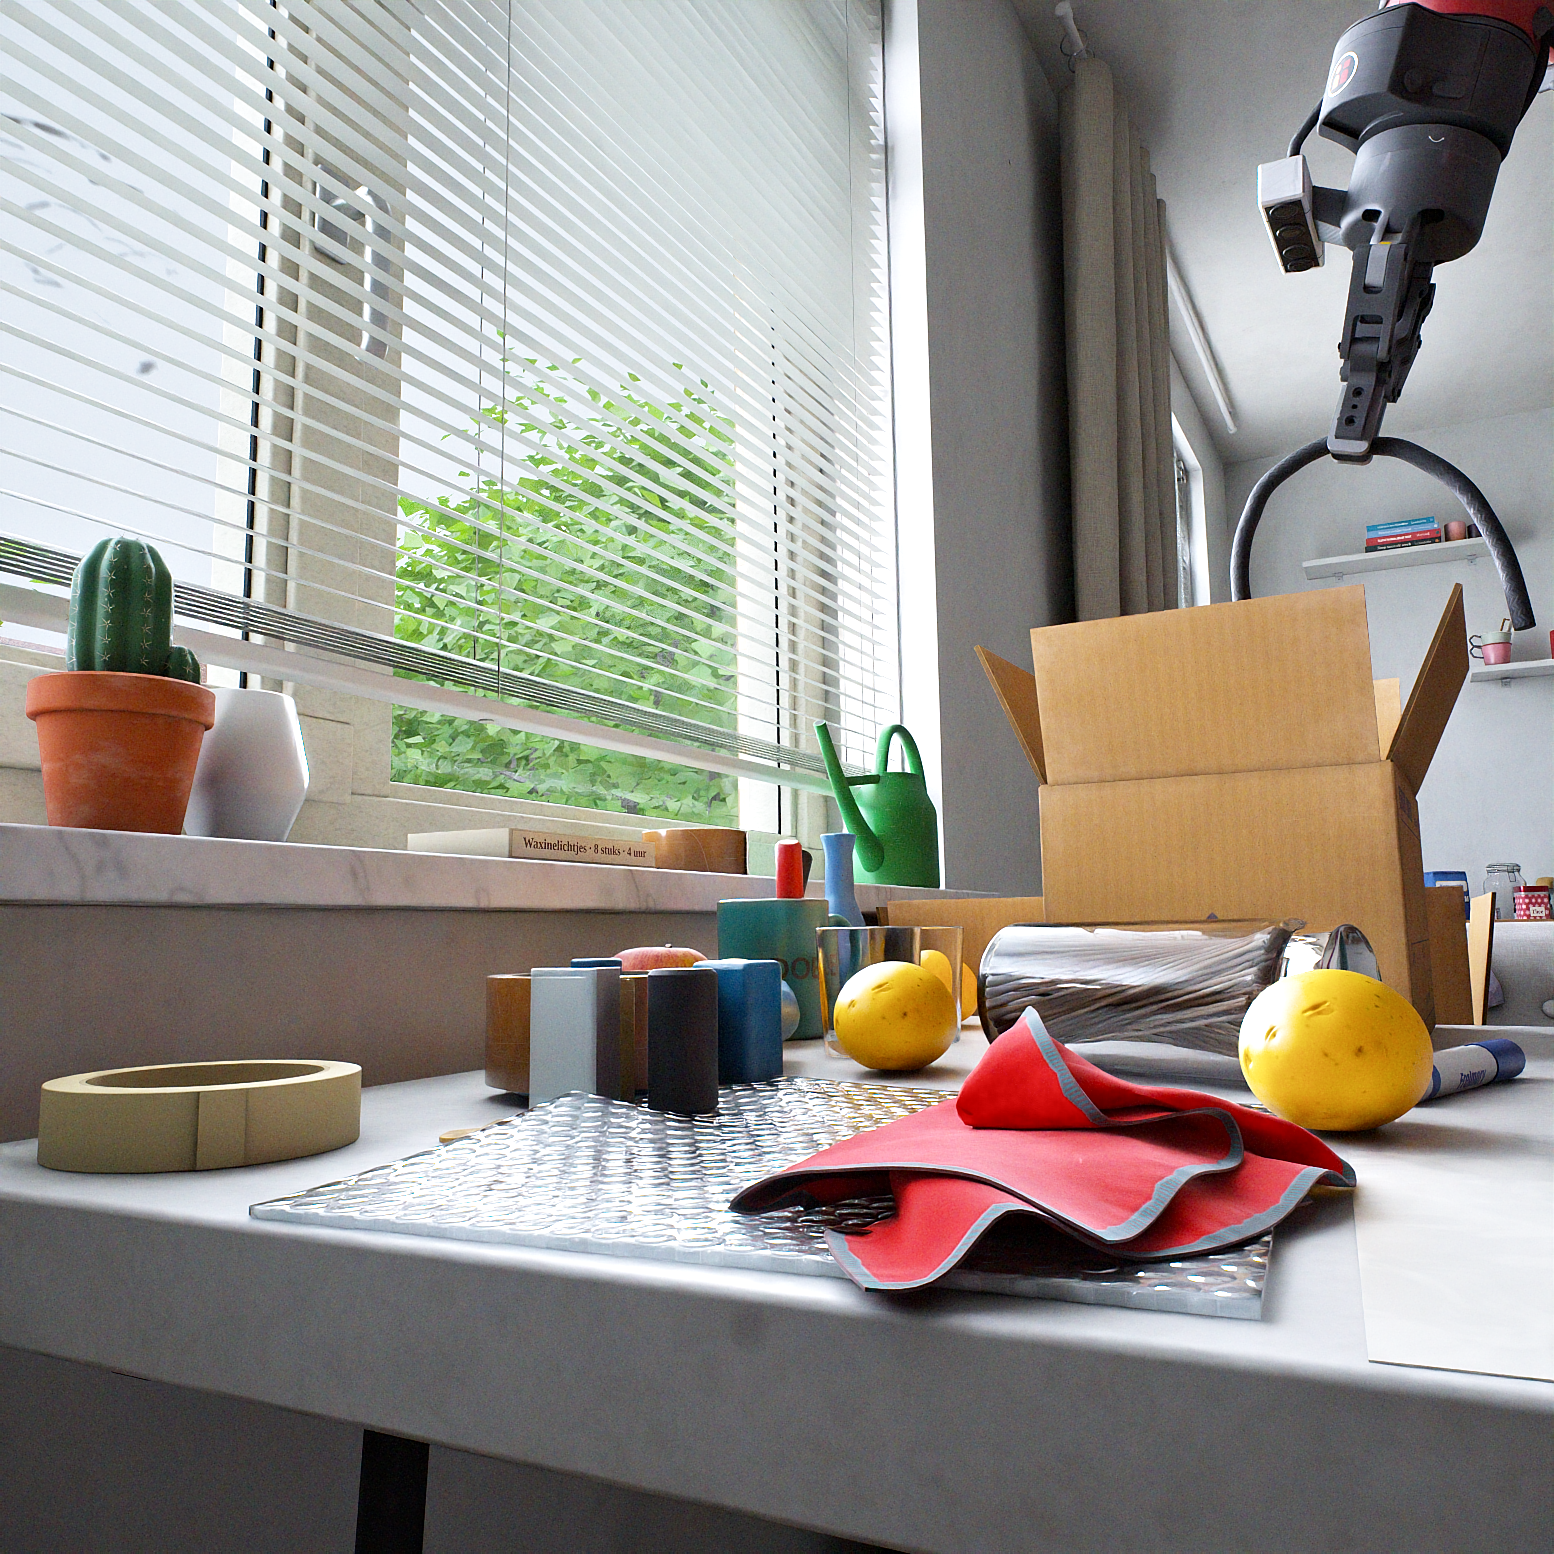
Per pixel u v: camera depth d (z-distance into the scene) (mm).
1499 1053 562
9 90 652
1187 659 718
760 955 845
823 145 1596
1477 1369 203
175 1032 610
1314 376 3783
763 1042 567
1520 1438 193
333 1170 395
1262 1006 437
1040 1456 226
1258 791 707
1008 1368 230
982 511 1855
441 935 778
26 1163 416
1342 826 683
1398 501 4214
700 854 1130
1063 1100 340
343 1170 395
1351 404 694
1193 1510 213
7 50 654
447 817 1029
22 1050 544
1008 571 1953
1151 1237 273
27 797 720
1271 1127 349
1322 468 4338
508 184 1027
